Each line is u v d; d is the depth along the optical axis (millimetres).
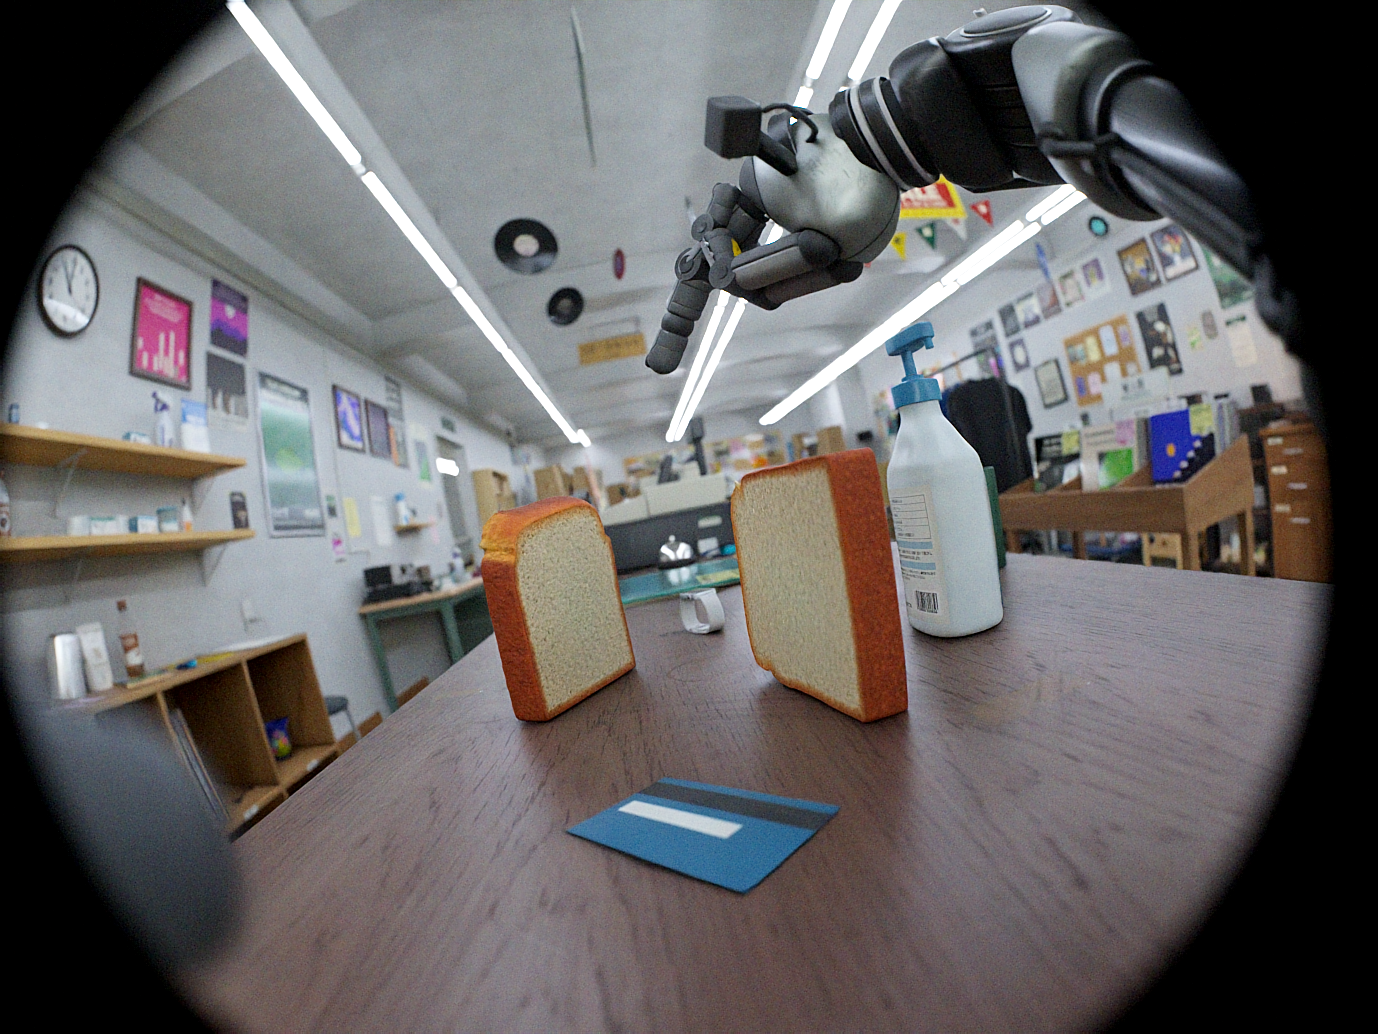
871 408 8942
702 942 134
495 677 523
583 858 191
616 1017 107
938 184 2445
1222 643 190
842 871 153
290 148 1700
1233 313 2208
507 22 1437
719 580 836
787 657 335
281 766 1574
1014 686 249
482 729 369
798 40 1745
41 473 928
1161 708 169
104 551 1111
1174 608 260
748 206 285
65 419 1034
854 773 216
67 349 1021
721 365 6587
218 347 1912
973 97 184
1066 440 1936
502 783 273
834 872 153
